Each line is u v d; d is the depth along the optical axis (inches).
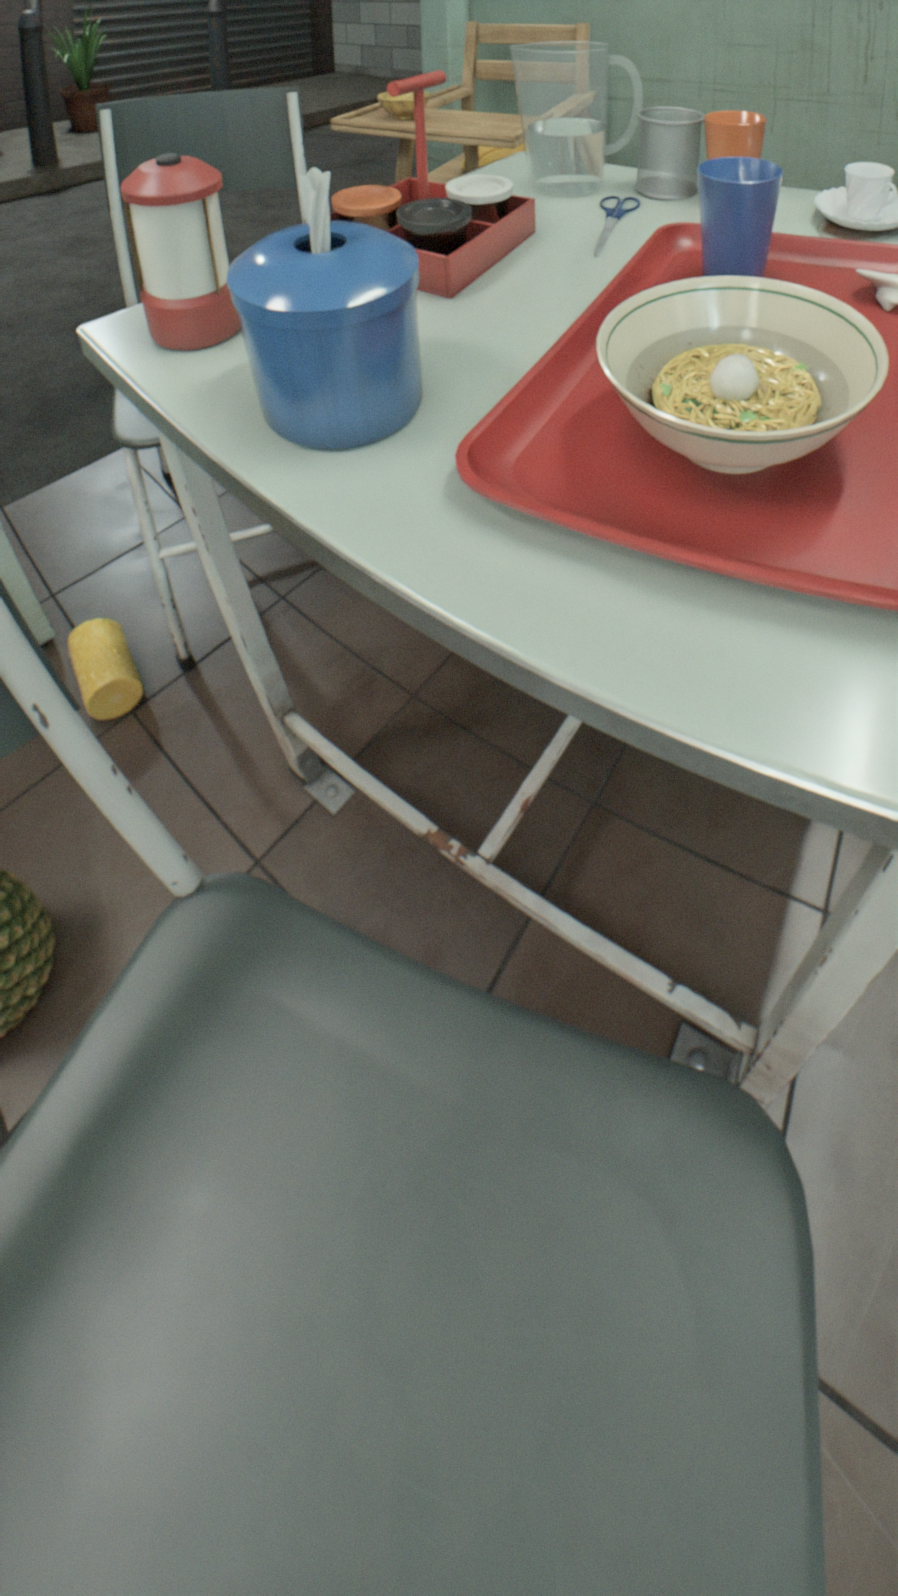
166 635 27.65
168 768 19.65
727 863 16.81
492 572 9.98
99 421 47.11
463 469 11.97
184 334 16.73
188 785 19.05
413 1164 4.21
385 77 224.35
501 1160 4.33
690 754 6.44
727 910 14.86
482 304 21.07
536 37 68.63
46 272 74.55
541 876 16.75
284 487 11.88
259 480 11.99
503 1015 6.53
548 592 9.51
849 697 6.76
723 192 20.45
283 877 15.76
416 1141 4.52
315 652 28.49
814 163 60.45
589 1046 6.00
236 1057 5.37
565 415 14.90
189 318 16.77
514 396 14.67
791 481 11.91
